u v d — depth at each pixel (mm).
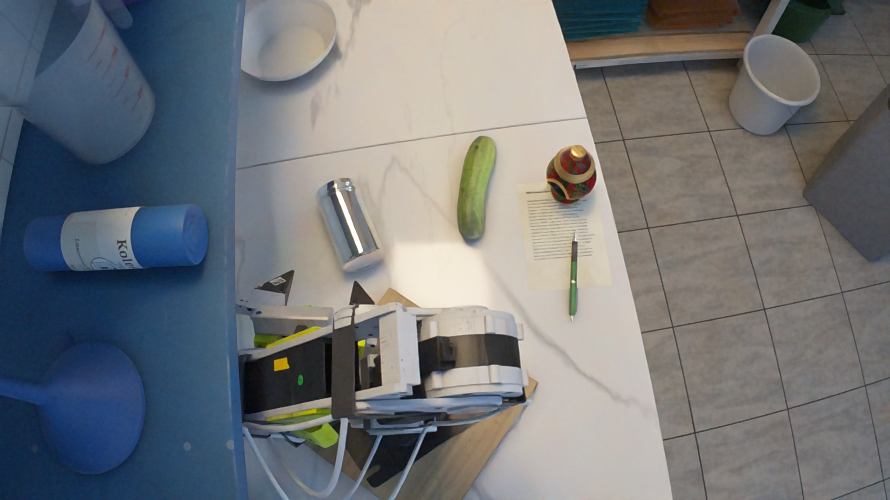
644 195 1926
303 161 971
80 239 418
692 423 1676
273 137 990
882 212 1613
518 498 788
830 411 1660
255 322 642
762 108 1837
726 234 1872
